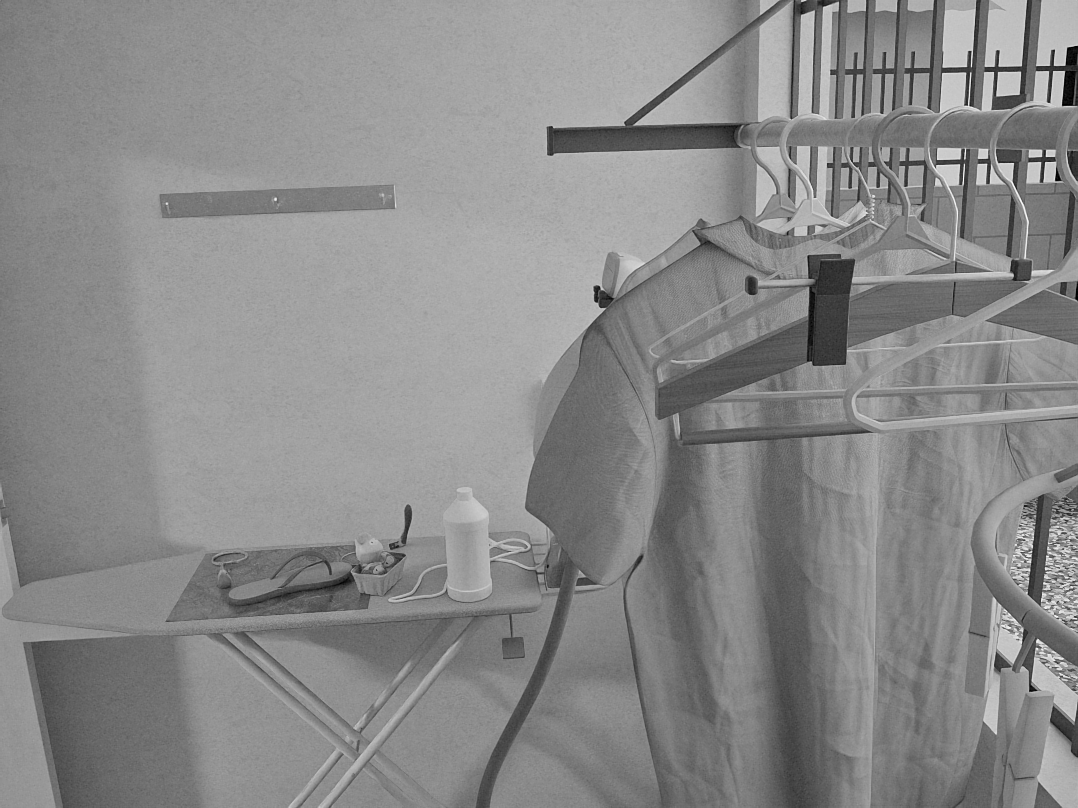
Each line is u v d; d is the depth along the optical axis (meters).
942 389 0.812
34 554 2.212
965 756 1.169
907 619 1.122
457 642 1.993
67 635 1.943
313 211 2.068
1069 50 4.756
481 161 2.076
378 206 2.077
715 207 2.145
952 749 1.164
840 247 0.996
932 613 1.113
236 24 1.965
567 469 1.064
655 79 2.064
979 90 1.293
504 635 2.366
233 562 2.095
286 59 1.990
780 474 1.031
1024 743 0.365
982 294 0.710
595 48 2.037
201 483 2.203
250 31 1.971
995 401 1.052
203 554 2.161
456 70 2.025
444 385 2.194
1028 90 1.177
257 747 2.386
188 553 2.243
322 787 2.430
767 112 2.004
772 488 1.042
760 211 2.055
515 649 1.950
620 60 2.048
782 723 1.145
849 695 1.064
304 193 2.057
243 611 1.886
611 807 2.519
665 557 1.078
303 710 2.059
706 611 1.065
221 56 1.978
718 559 1.048
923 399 1.042
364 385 2.178
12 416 2.127
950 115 0.684
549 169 2.093
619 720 2.454
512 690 2.406
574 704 2.431
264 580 1.984
